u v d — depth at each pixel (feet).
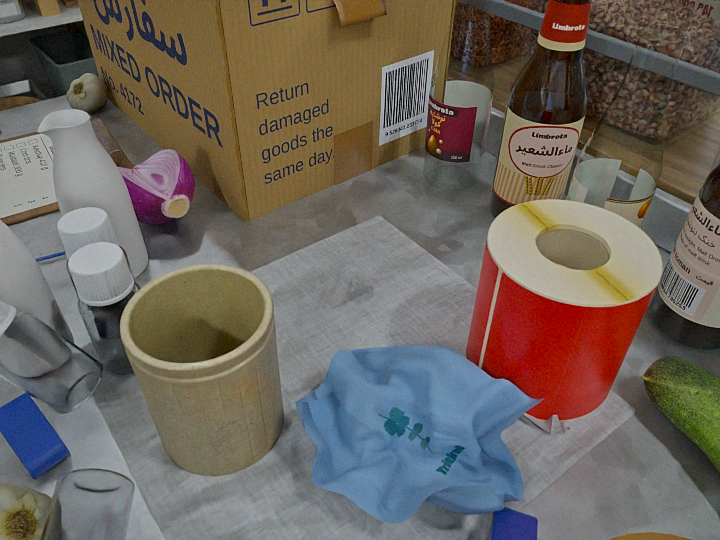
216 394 1.003
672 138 2.075
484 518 1.105
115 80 2.243
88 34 2.276
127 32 1.917
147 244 1.718
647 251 1.154
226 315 1.213
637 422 1.269
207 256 1.678
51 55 7.082
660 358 1.404
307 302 1.536
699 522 1.105
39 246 1.708
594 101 2.104
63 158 1.367
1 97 7.421
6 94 7.442
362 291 1.568
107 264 1.178
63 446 1.170
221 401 1.021
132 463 1.186
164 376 0.972
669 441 1.235
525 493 1.142
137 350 0.977
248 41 1.494
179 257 1.674
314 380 1.345
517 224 1.218
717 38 1.872
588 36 1.882
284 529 1.087
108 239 1.308
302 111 1.713
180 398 0.999
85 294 1.192
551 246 1.241
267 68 1.568
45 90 7.634
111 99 2.396
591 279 1.092
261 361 1.037
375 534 1.081
